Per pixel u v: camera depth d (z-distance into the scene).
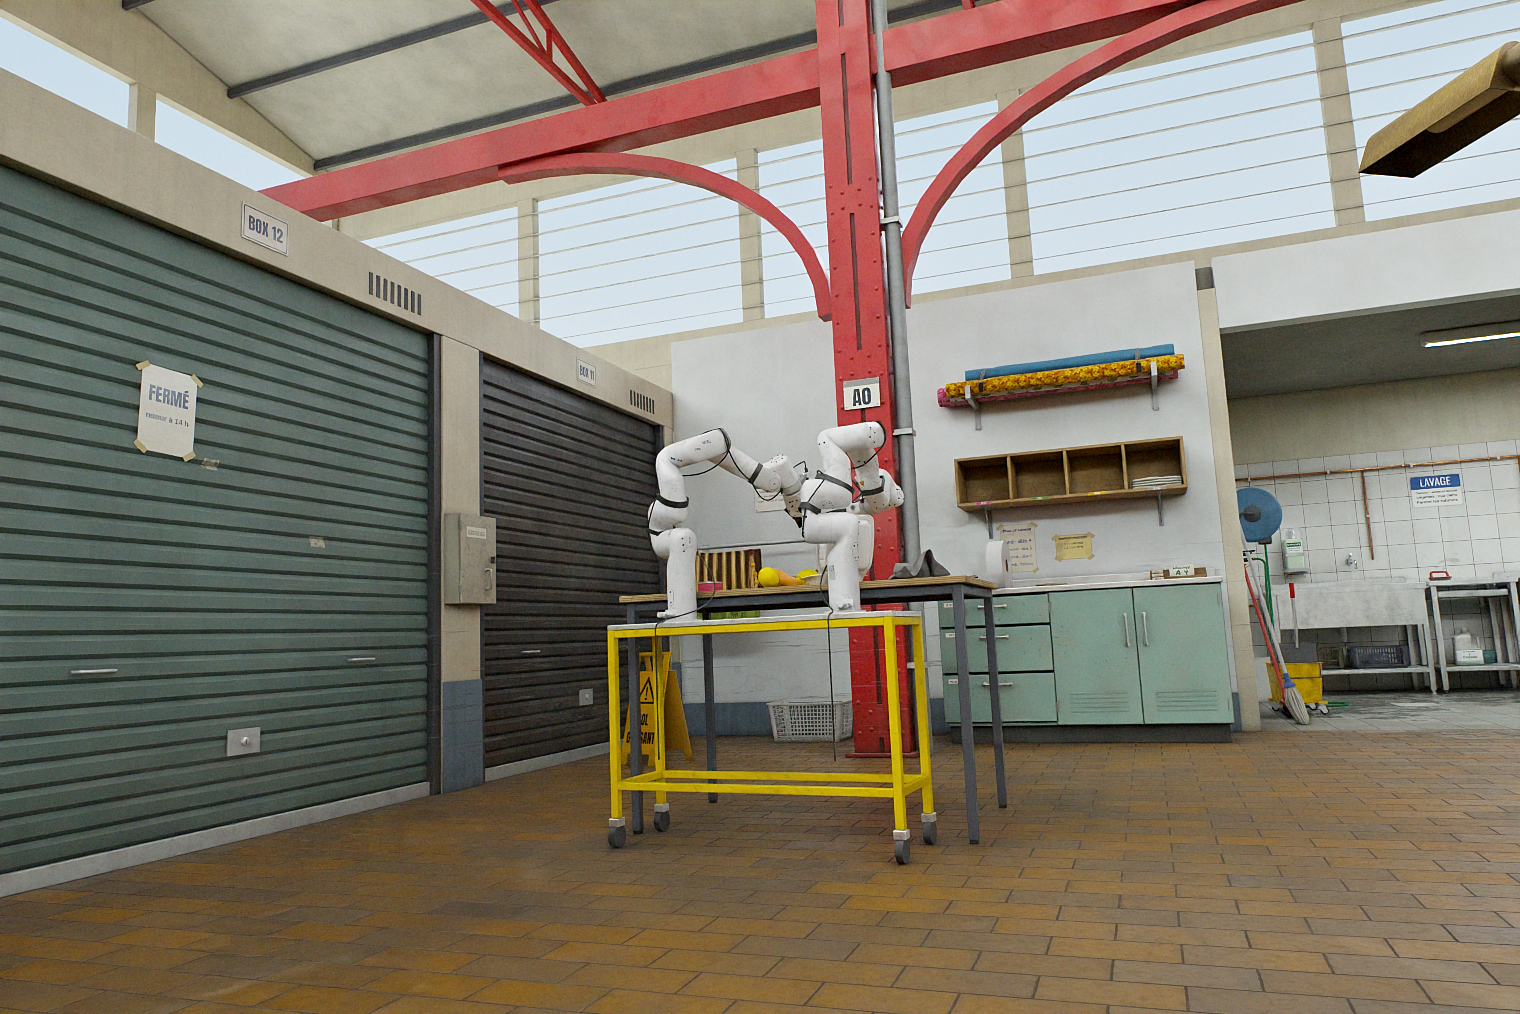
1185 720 5.256
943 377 6.535
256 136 13.526
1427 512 8.419
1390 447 8.572
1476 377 8.405
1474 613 8.226
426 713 4.580
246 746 3.648
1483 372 8.391
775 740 6.202
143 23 12.065
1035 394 6.225
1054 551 6.171
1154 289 6.130
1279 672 6.426
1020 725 5.565
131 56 11.877
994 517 6.322
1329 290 5.788
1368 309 5.730
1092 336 6.230
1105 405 6.158
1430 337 7.109
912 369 6.614
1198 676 5.257
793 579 3.396
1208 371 5.971
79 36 11.290
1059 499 5.968
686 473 7.116
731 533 6.944
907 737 5.209
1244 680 5.725
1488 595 7.710
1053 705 5.495
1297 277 5.855
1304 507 8.748
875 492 3.397
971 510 6.325
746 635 6.824
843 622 2.920
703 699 6.884
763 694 6.735
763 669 6.754
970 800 3.010
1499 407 8.324
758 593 3.299
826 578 3.345
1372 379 8.524
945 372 6.534
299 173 14.335
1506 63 1.062
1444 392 8.475
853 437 3.157
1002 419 6.370
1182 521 5.932
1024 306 6.399
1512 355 7.917
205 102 12.803
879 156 5.739
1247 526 7.238
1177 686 5.287
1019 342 6.385
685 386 7.194
